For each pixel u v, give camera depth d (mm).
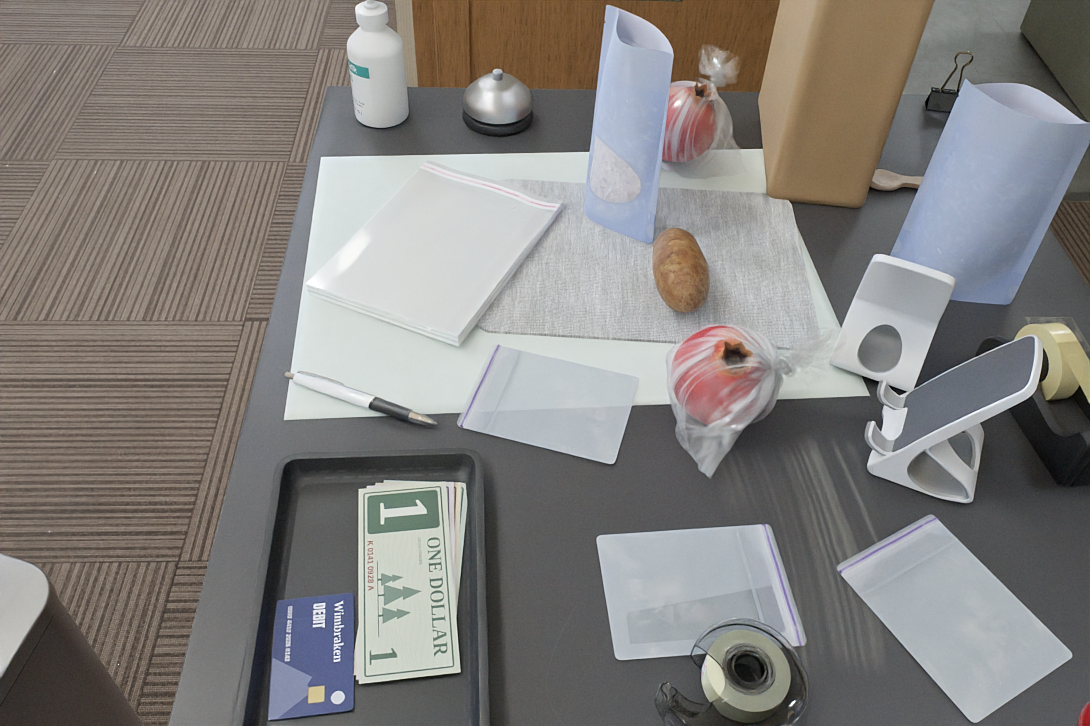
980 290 897
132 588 1580
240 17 2984
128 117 2566
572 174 1029
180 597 1572
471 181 989
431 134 1074
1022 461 771
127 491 1716
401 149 1051
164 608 1557
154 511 1688
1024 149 789
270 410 780
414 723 600
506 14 1892
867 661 644
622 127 872
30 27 2892
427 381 809
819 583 685
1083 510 739
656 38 851
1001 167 808
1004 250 861
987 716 620
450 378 812
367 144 1055
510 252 905
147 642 1514
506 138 1074
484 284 872
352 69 1035
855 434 785
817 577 688
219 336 1998
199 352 1964
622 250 935
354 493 722
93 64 2753
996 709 623
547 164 1040
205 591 663
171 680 1472
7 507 1683
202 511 1691
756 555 700
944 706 624
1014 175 807
